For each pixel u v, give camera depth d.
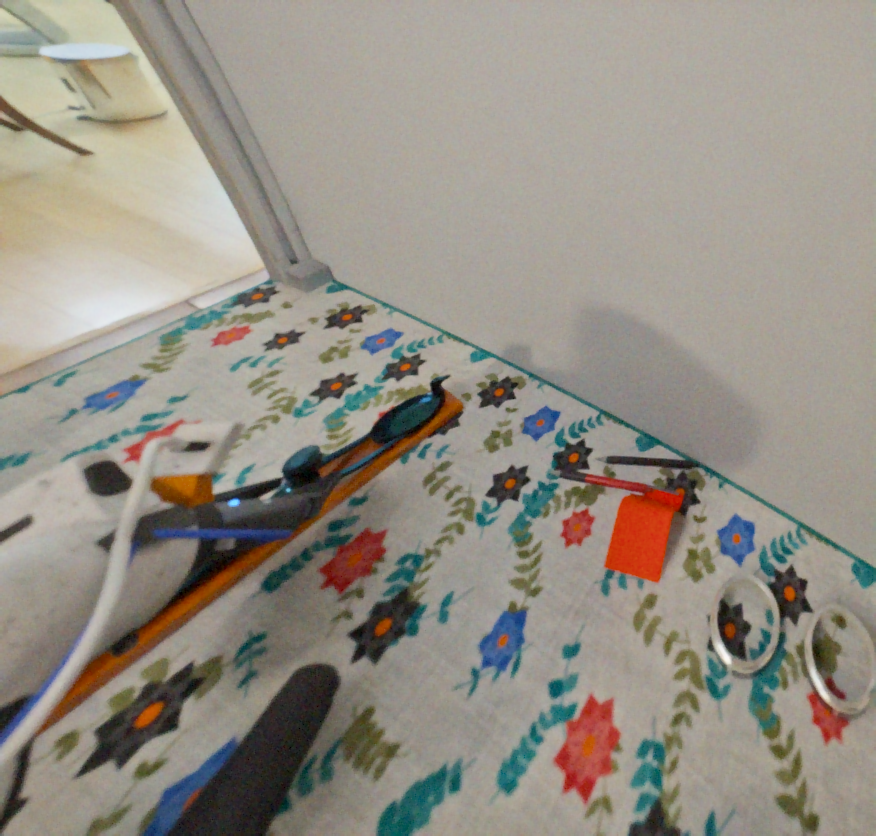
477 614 0.554
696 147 0.465
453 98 0.581
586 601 0.566
